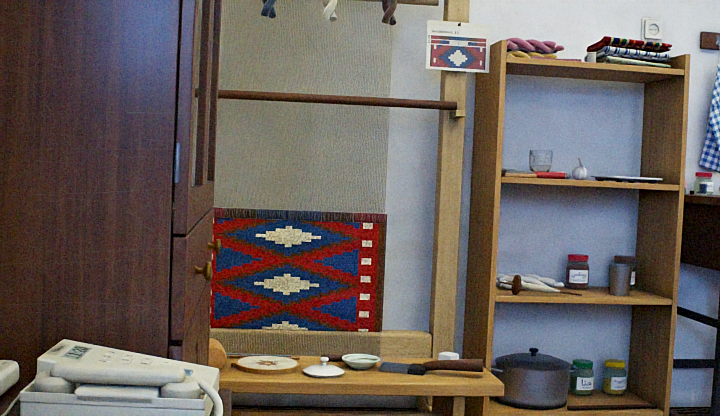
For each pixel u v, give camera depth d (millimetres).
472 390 2085
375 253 2747
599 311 3031
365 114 2907
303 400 2933
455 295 2766
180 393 887
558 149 2985
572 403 2827
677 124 2741
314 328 2738
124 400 876
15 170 1085
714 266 2704
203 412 882
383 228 2745
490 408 2736
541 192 2986
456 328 2978
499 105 2639
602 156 3004
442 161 2740
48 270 1096
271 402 2921
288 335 2710
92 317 1105
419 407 2905
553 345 3019
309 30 2873
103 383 894
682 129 2708
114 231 1103
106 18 1088
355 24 2888
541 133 2976
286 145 2884
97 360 963
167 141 1104
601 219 3015
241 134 2866
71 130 1090
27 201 1089
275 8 2678
